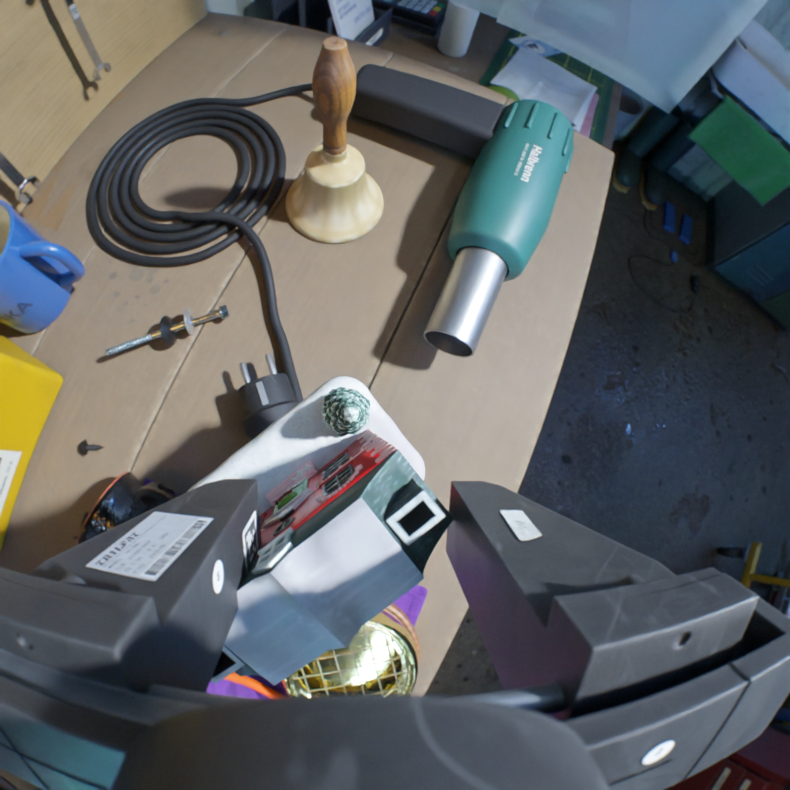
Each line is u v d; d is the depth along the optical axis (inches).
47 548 9.84
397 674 9.97
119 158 12.37
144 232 11.80
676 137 49.71
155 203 12.35
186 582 2.57
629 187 57.87
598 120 22.17
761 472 51.86
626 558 2.99
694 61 39.49
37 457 10.34
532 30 23.87
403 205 13.29
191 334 11.35
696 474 50.20
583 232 14.01
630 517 47.84
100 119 12.83
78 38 9.32
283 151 12.94
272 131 13.03
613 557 3.03
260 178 12.70
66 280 10.43
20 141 9.87
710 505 49.60
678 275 56.34
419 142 13.94
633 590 2.15
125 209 11.90
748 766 16.42
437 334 11.63
